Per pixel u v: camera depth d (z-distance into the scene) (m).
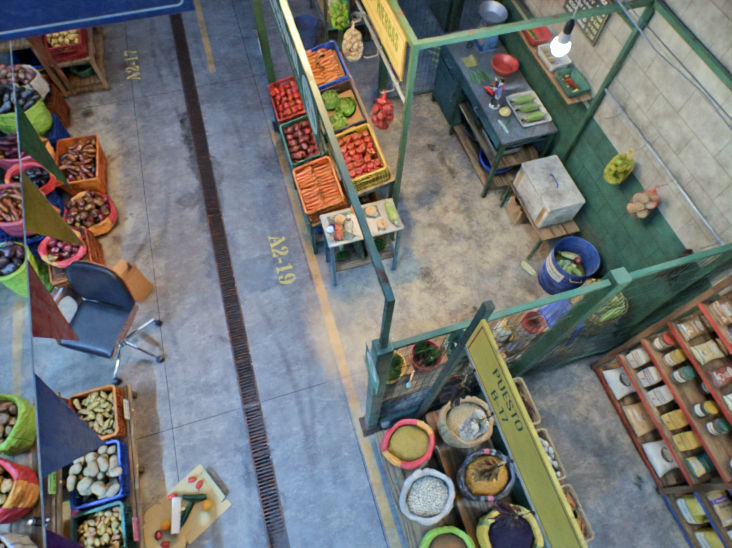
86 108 5.461
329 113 4.324
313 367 4.132
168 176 5.044
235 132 5.354
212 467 3.740
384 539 3.544
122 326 3.645
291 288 4.477
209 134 5.330
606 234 4.174
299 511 3.614
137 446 3.797
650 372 3.524
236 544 3.503
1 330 4.210
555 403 4.045
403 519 3.431
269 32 6.160
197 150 5.222
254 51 5.984
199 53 5.940
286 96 4.714
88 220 4.524
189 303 4.378
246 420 3.913
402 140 3.485
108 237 4.679
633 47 3.378
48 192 4.480
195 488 3.666
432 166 5.204
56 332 1.026
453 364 2.430
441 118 5.540
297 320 4.330
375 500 3.663
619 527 3.623
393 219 3.885
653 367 3.524
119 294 3.554
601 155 3.979
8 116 4.453
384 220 3.914
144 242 4.664
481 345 1.888
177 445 3.808
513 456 1.861
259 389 4.032
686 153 3.181
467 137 5.228
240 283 4.487
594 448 3.884
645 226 3.705
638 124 3.513
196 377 4.065
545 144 4.523
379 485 3.713
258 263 4.591
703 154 3.061
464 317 4.388
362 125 4.067
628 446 3.899
